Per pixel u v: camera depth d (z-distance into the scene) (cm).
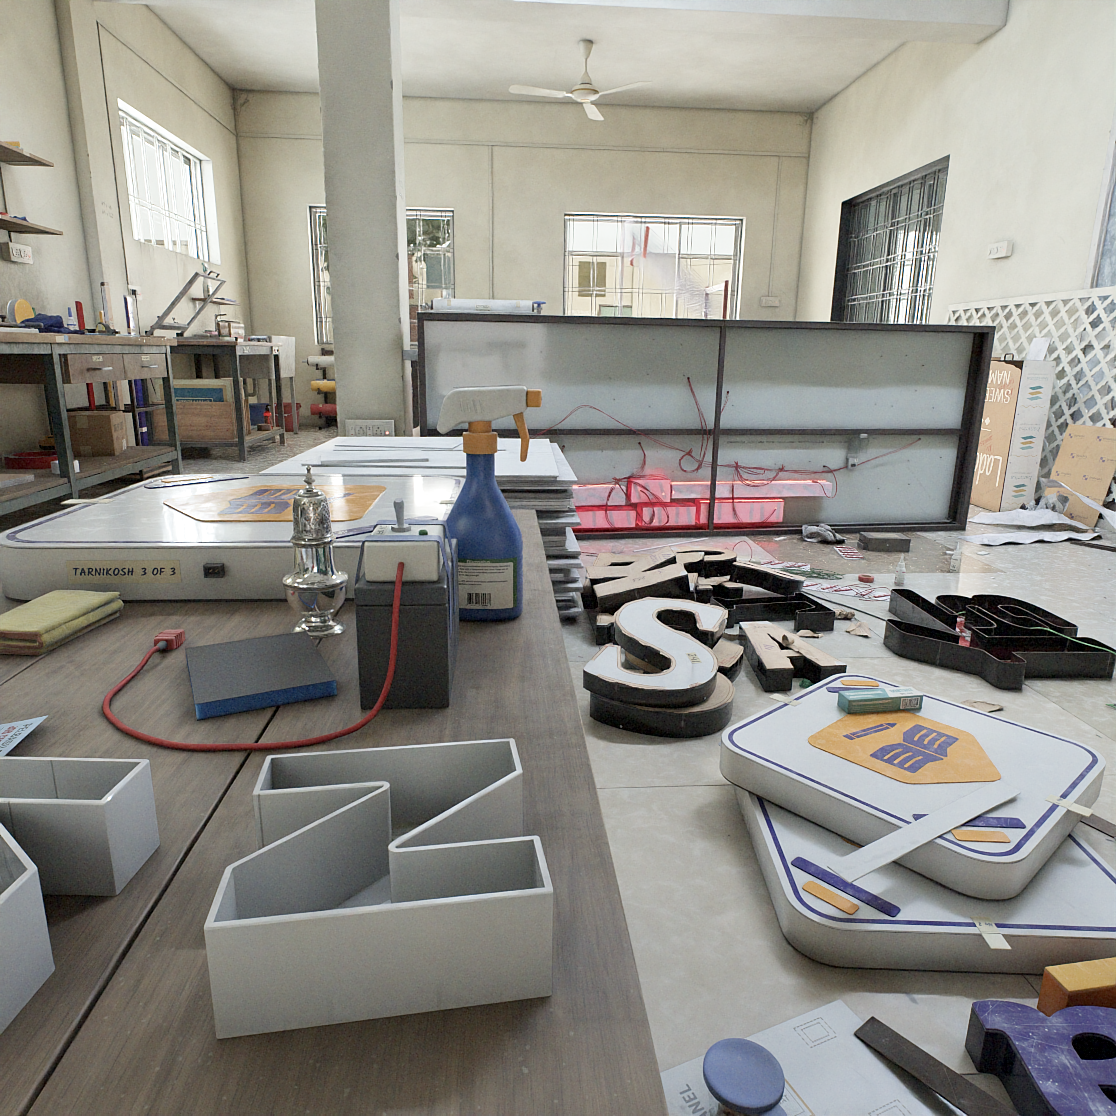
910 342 341.8
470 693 60.6
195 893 37.9
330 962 29.9
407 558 55.9
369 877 38.1
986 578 281.1
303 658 63.5
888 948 99.3
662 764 149.8
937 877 106.8
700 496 337.3
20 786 40.6
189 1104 27.3
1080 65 410.8
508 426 321.4
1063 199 423.6
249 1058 29.2
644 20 472.2
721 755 133.8
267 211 747.5
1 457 377.5
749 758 127.5
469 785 43.1
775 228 784.8
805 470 347.1
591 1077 28.6
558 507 214.2
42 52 420.9
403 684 57.2
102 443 385.2
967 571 290.0
